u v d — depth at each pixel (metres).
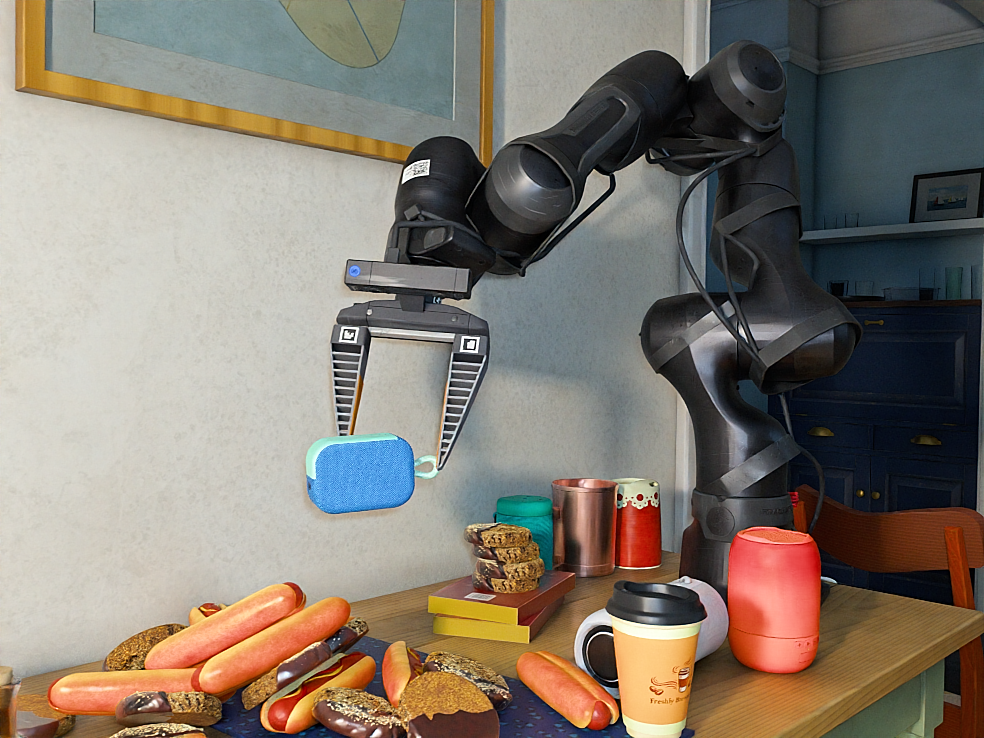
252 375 1.078
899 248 4.294
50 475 0.921
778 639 0.917
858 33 4.420
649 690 0.746
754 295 1.146
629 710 0.760
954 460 3.732
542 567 1.091
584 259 1.500
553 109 1.438
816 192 4.567
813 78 4.534
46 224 0.912
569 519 1.310
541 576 1.155
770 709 0.838
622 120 1.081
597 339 1.529
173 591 1.016
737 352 1.137
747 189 1.215
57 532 0.927
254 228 1.075
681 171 1.335
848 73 4.454
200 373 1.032
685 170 1.330
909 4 4.257
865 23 4.396
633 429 1.606
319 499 0.884
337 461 0.887
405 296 0.967
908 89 4.262
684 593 0.781
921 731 1.121
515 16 1.373
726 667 0.946
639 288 1.608
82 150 0.935
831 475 4.088
